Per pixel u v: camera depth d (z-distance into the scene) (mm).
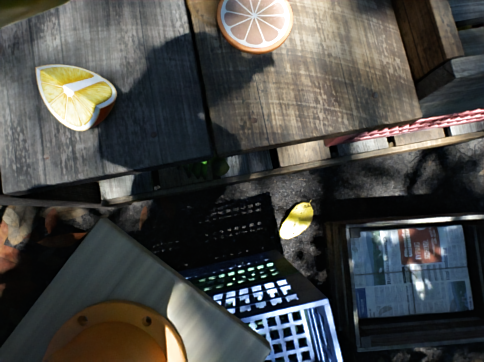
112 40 334
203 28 336
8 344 281
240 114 325
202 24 337
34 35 335
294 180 1142
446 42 282
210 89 328
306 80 329
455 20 365
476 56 277
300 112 325
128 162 318
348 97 327
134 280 287
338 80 329
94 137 321
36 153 320
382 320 1033
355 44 334
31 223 1083
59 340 271
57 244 1054
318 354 638
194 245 1116
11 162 318
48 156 318
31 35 335
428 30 297
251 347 280
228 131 323
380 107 325
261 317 475
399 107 325
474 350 1069
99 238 292
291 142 324
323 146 864
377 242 1020
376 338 898
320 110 325
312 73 330
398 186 1139
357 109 325
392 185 1139
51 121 324
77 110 290
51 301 285
